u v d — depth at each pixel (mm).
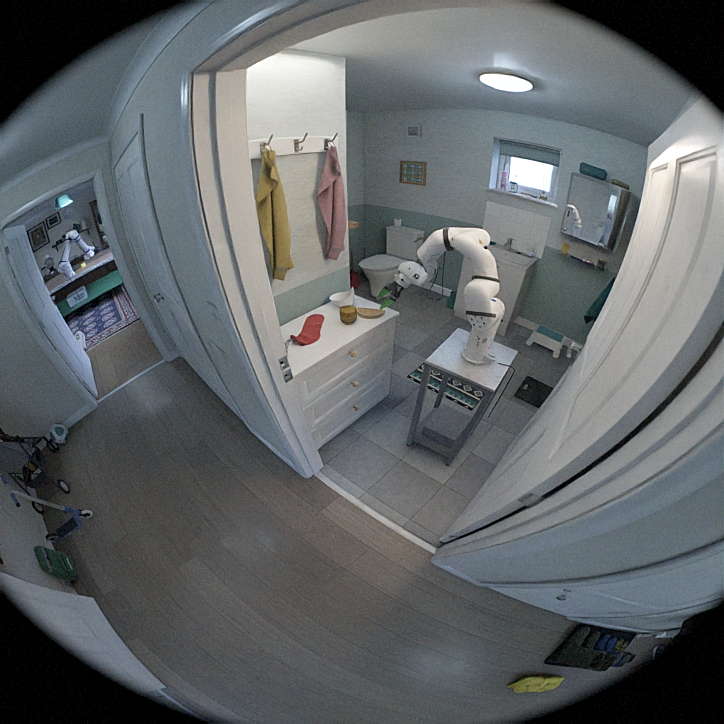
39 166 537
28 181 544
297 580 1085
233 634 726
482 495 1245
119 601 660
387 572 1140
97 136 745
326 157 1033
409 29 321
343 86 776
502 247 2405
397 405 2043
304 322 1448
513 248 2372
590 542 324
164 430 1801
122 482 1407
